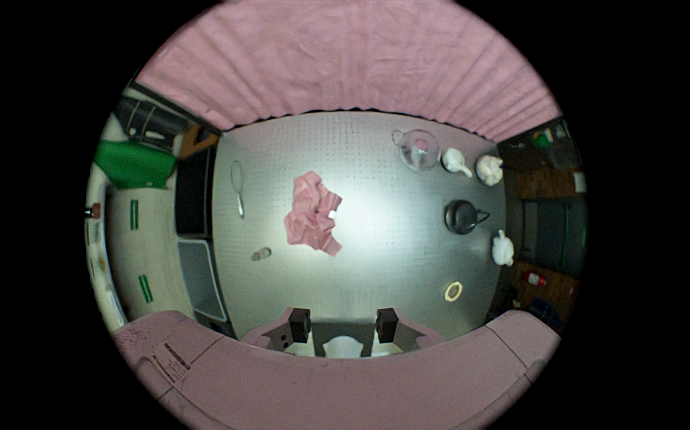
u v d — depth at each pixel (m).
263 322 0.644
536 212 0.965
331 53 0.262
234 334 0.796
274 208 0.607
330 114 0.575
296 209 0.541
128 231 0.320
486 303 0.593
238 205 0.592
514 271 1.302
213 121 0.478
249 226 0.616
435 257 0.593
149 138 0.382
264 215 0.610
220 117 0.483
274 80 0.344
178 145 0.716
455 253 0.587
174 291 0.684
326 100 0.501
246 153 0.598
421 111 0.524
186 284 0.788
